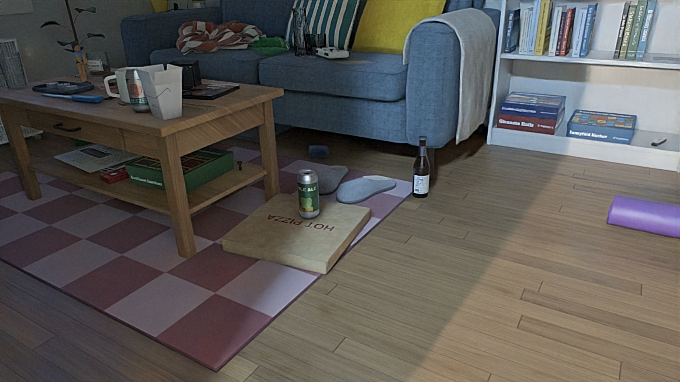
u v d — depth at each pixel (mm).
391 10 2141
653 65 1884
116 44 3113
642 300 1228
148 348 1115
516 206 1729
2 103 1705
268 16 2701
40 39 2717
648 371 1013
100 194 1905
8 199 1884
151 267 1415
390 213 1700
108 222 1684
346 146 2372
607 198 1769
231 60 2227
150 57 2506
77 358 1091
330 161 2189
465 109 1858
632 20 1893
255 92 1584
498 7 2375
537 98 2298
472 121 1948
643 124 2209
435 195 1831
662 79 2108
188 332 1152
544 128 2191
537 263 1393
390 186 1863
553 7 2113
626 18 1902
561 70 2304
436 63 1709
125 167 1779
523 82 2415
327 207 1646
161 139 1297
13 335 1168
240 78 2222
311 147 2213
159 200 1508
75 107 1461
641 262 1384
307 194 1529
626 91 2196
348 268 1395
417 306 1229
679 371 1011
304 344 1113
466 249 1472
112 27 3067
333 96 2038
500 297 1254
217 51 2391
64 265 1437
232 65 2217
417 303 1240
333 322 1181
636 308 1200
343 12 2306
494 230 1575
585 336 1114
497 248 1473
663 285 1282
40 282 1370
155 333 1152
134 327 1175
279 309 1223
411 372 1028
